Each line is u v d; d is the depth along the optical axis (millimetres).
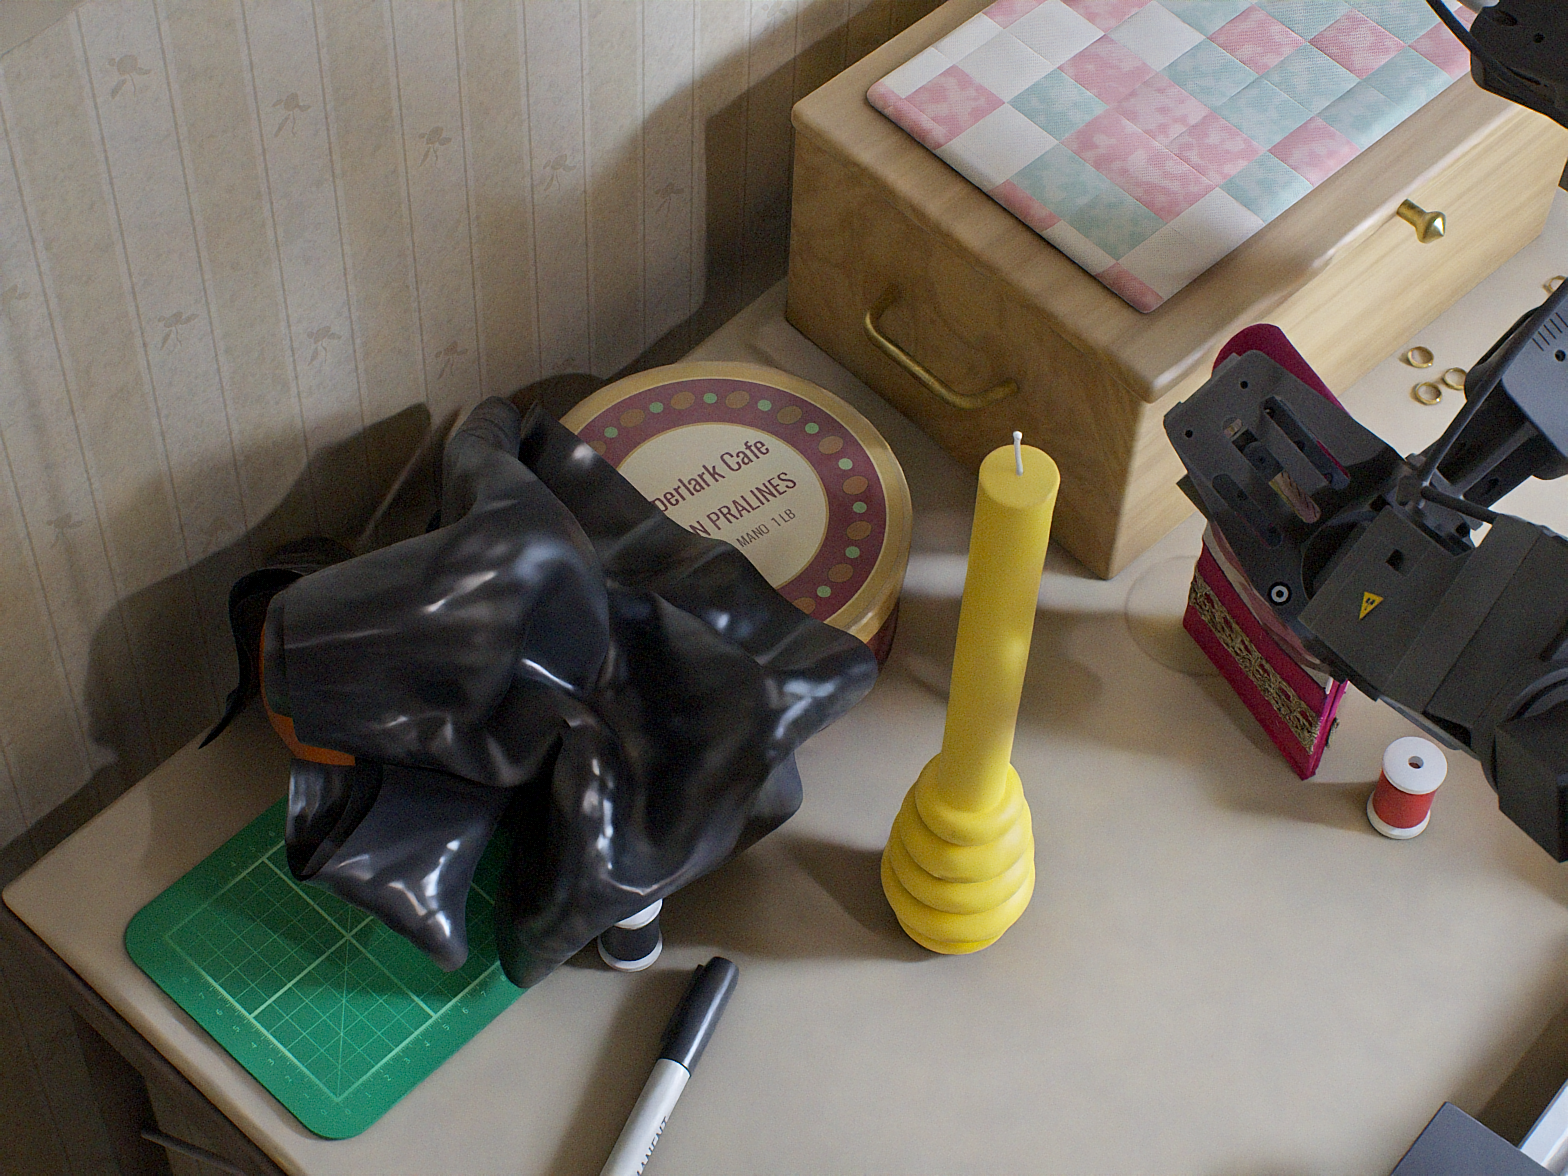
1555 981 1247
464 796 1182
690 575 1245
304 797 1178
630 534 1273
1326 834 1283
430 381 1337
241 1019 1215
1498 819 1290
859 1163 1191
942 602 1343
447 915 1157
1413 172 1307
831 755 1296
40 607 1218
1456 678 894
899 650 1328
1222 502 1067
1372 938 1255
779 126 1435
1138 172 1288
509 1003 1223
